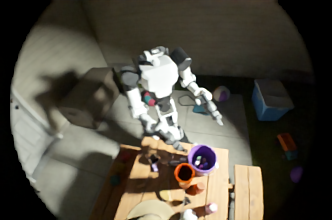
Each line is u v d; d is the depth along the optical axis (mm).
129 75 899
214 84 2710
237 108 2225
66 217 1410
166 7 2117
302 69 2192
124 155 1376
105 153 1996
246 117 2083
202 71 2879
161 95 1058
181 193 900
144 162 1087
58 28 1995
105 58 3238
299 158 1506
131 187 967
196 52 2593
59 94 2210
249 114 2111
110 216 1079
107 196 1200
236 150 1761
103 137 2199
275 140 1696
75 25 2312
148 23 2388
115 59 3199
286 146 1511
